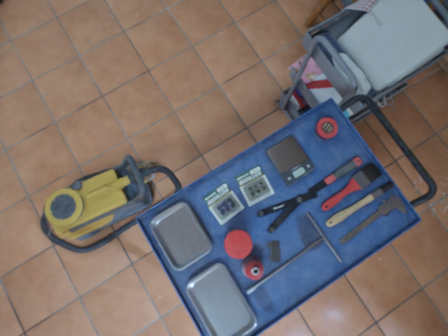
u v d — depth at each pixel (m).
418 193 1.778
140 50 1.936
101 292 1.647
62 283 1.653
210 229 0.958
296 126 1.030
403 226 0.968
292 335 1.617
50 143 1.807
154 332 1.611
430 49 1.061
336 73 1.168
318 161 1.006
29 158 1.788
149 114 1.852
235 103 1.874
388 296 1.663
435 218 1.751
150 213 0.965
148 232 0.953
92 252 1.687
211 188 0.984
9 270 1.663
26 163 1.781
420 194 1.779
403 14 1.084
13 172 1.770
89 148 1.804
